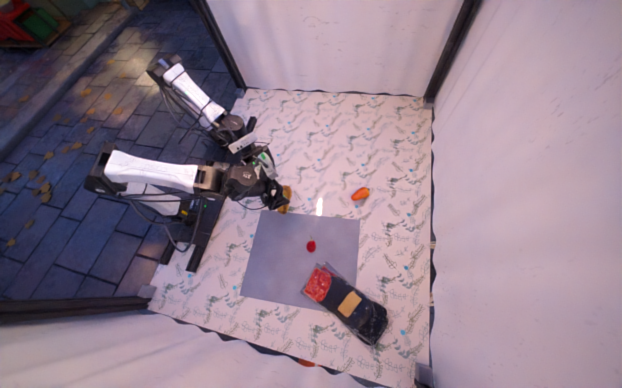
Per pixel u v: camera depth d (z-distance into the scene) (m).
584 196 0.282
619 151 0.255
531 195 0.375
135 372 0.425
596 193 0.268
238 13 0.879
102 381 0.372
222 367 0.522
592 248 0.268
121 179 0.510
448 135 0.779
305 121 1.075
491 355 0.403
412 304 0.697
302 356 0.680
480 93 0.596
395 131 0.978
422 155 0.910
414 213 0.815
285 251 0.820
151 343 0.554
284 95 1.171
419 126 0.972
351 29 0.851
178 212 0.742
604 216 0.255
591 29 0.309
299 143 1.024
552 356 0.295
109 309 0.671
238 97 1.203
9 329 0.479
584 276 0.269
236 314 0.756
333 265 0.775
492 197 0.471
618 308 0.229
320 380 0.572
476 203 0.526
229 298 0.781
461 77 0.725
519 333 0.354
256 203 0.924
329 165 0.952
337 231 0.824
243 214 0.911
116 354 0.465
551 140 0.341
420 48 0.857
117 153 0.497
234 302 0.773
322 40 0.908
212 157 1.002
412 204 0.830
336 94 1.122
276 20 0.873
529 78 0.414
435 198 0.813
